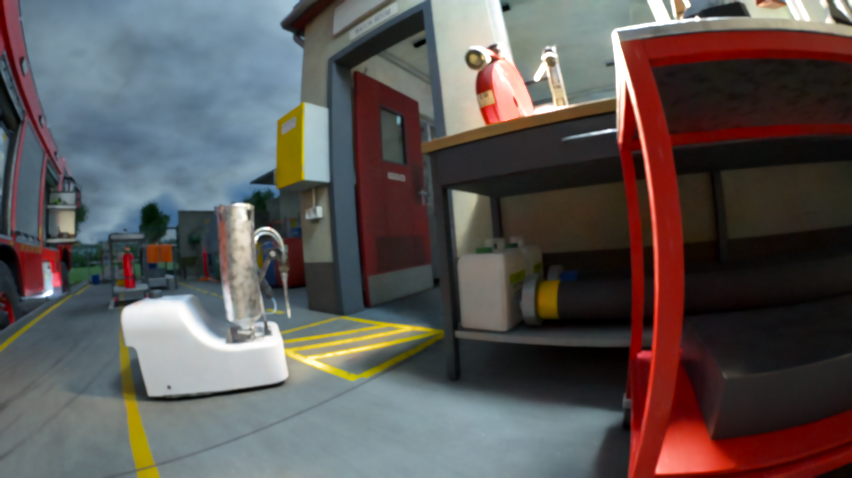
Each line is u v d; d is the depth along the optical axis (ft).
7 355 1.794
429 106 13.424
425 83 13.323
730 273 2.068
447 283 3.529
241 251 3.439
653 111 0.793
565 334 2.890
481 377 3.543
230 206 3.380
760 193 2.663
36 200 6.183
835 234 1.751
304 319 7.274
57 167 8.843
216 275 19.974
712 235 3.170
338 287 7.580
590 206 4.257
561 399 2.708
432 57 5.766
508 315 3.262
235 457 1.898
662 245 0.803
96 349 3.668
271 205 34.005
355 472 1.904
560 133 2.685
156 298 3.337
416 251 10.307
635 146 1.962
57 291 9.612
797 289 1.488
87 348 3.588
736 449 0.654
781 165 2.277
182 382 2.739
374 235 8.660
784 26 0.414
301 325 6.673
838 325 0.580
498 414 2.644
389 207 9.311
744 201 2.838
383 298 8.740
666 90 1.145
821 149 1.333
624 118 1.367
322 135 7.536
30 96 3.887
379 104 9.214
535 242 4.783
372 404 3.047
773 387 0.643
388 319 6.957
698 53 0.674
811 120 0.967
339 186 7.717
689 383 1.315
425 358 4.377
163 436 1.906
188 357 2.830
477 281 3.437
